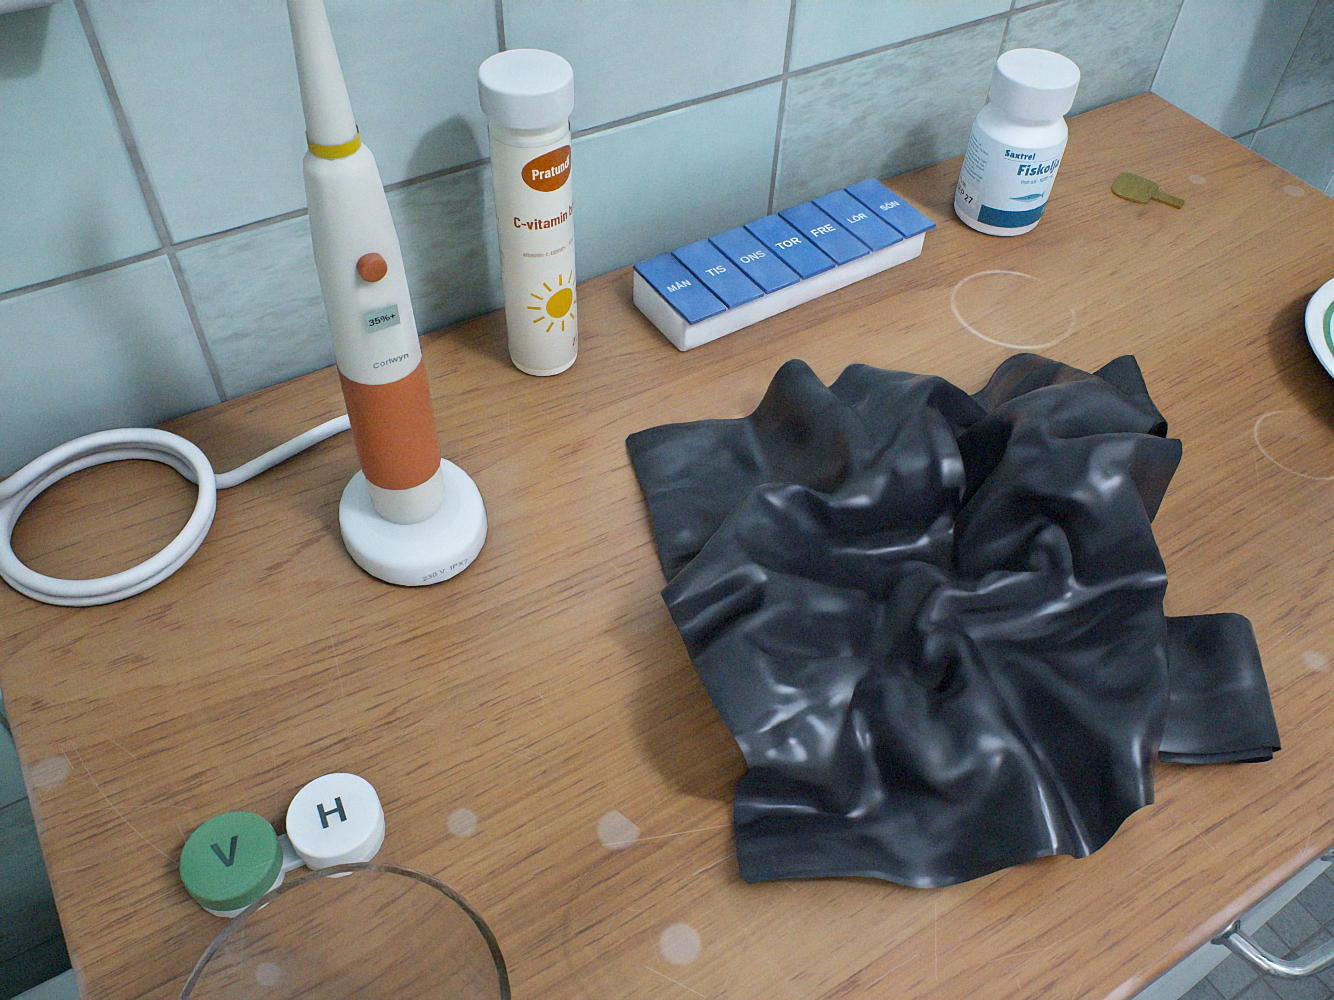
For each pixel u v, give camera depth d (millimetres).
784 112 579
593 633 430
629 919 358
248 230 465
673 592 398
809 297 567
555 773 391
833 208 584
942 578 415
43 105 391
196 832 356
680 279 540
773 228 571
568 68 430
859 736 380
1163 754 397
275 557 449
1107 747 370
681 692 414
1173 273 597
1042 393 442
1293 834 385
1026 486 422
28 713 399
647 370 531
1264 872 376
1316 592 456
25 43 375
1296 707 419
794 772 358
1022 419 434
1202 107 783
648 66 514
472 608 436
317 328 513
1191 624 426
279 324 501
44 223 417
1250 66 780
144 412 494
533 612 436
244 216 458
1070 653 408
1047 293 581
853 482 436
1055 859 376
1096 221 626
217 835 355
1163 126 698
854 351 545
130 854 366
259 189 453
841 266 565
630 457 493
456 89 470
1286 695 422
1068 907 365
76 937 348
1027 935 359
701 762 395
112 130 408
